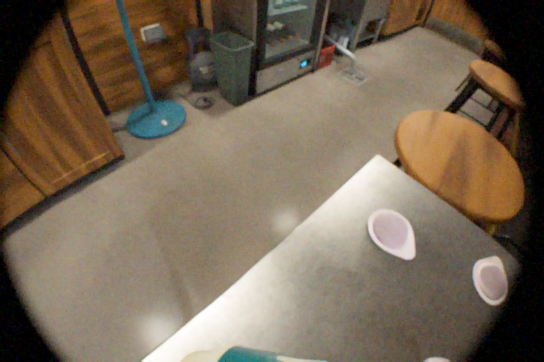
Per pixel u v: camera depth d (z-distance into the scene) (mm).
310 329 199
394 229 252
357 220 267
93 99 915
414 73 2082
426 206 283
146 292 872
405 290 221
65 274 880
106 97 1422
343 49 1956
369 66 2082
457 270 234
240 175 1240
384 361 183
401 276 229
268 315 204
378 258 241
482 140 502
